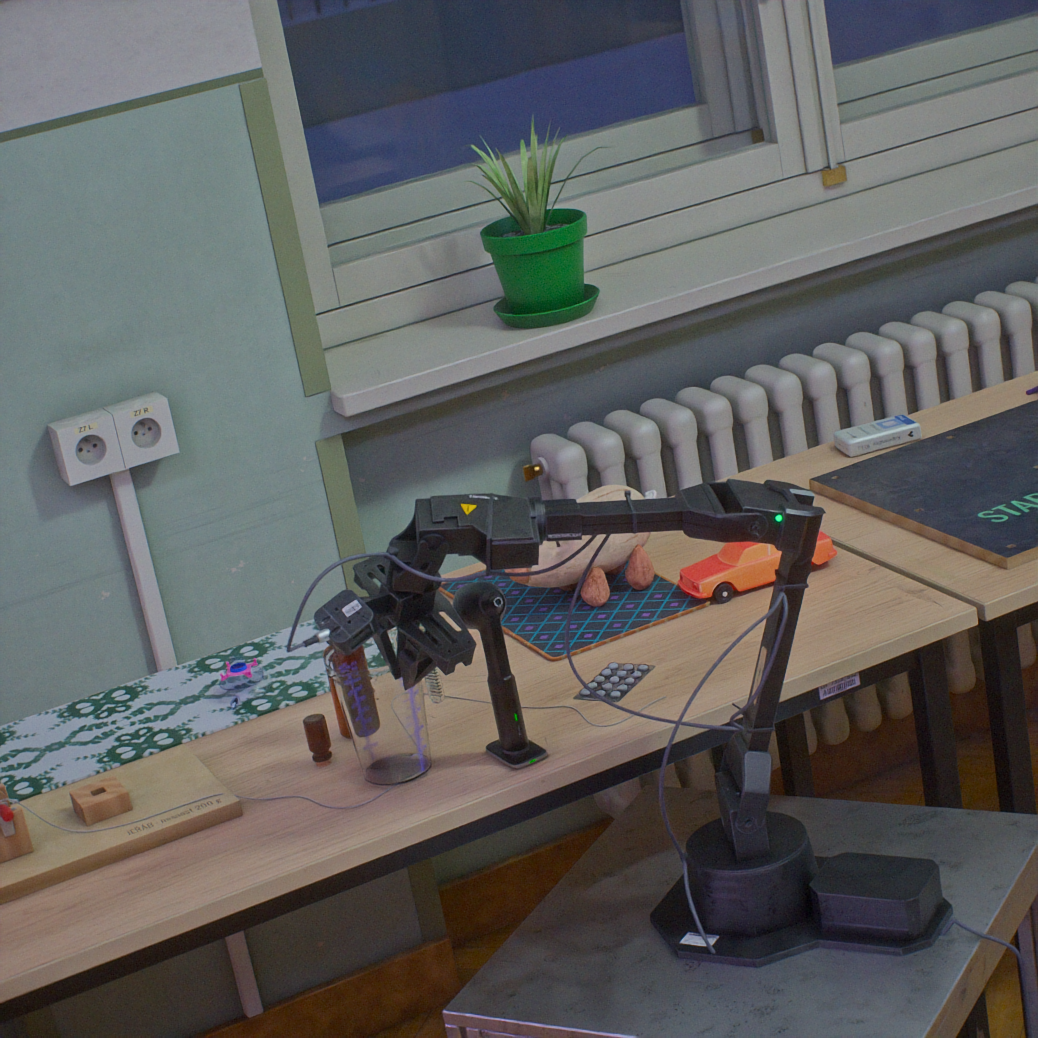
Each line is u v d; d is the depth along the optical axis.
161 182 2.903
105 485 2.962
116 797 2.386
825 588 2.675
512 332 3.184
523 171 3.229
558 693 2.531
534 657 2.635
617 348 3.408
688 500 2.220
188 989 3.180
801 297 3.530
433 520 2.188
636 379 3.435
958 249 3.638
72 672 3.000
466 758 2.418
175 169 2.907
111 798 2.384
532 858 3.526
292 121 3.171
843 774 3.754
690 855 2.343
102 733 2.636
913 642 2.525
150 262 2.921
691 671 2.524
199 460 3.011
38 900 2.282
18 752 2.626
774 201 3.540
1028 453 2.929
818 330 3.557
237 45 2.906
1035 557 2.645
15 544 2.927
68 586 2.971
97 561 2.981
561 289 3.174
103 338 2.916
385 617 2.295
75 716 2.696
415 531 2.247
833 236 3.373
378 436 3.271
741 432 3.421
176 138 2.899
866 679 2.552
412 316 3.318
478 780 2.365
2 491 2.904
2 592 2.934
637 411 3.448
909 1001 2.175
